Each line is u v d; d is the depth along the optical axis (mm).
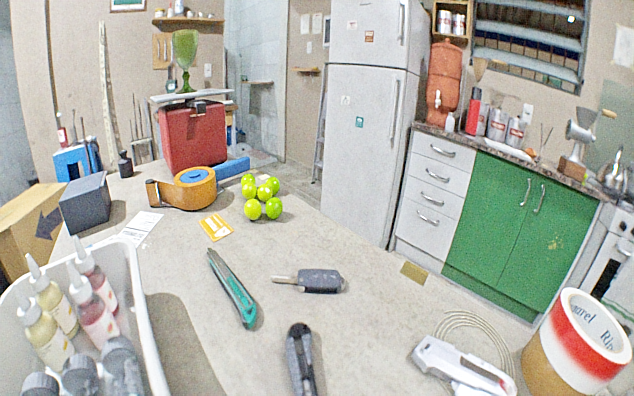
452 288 1249
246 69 3504
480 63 941
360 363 204
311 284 287
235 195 522
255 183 541
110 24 1164
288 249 371
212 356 197
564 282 645
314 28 2277
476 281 1152
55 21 803
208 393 161
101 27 1113
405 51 1061
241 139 4093
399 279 314
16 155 1129
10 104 1022
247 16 3201
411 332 232
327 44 2159
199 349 200
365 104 1336
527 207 815
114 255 218
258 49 3141
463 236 1149
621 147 426
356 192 1535
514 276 898
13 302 98
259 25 3008
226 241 374
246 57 3438
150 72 1571
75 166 1090
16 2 493
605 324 84
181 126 544
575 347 88
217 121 626
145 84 1567
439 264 1362
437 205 1261
